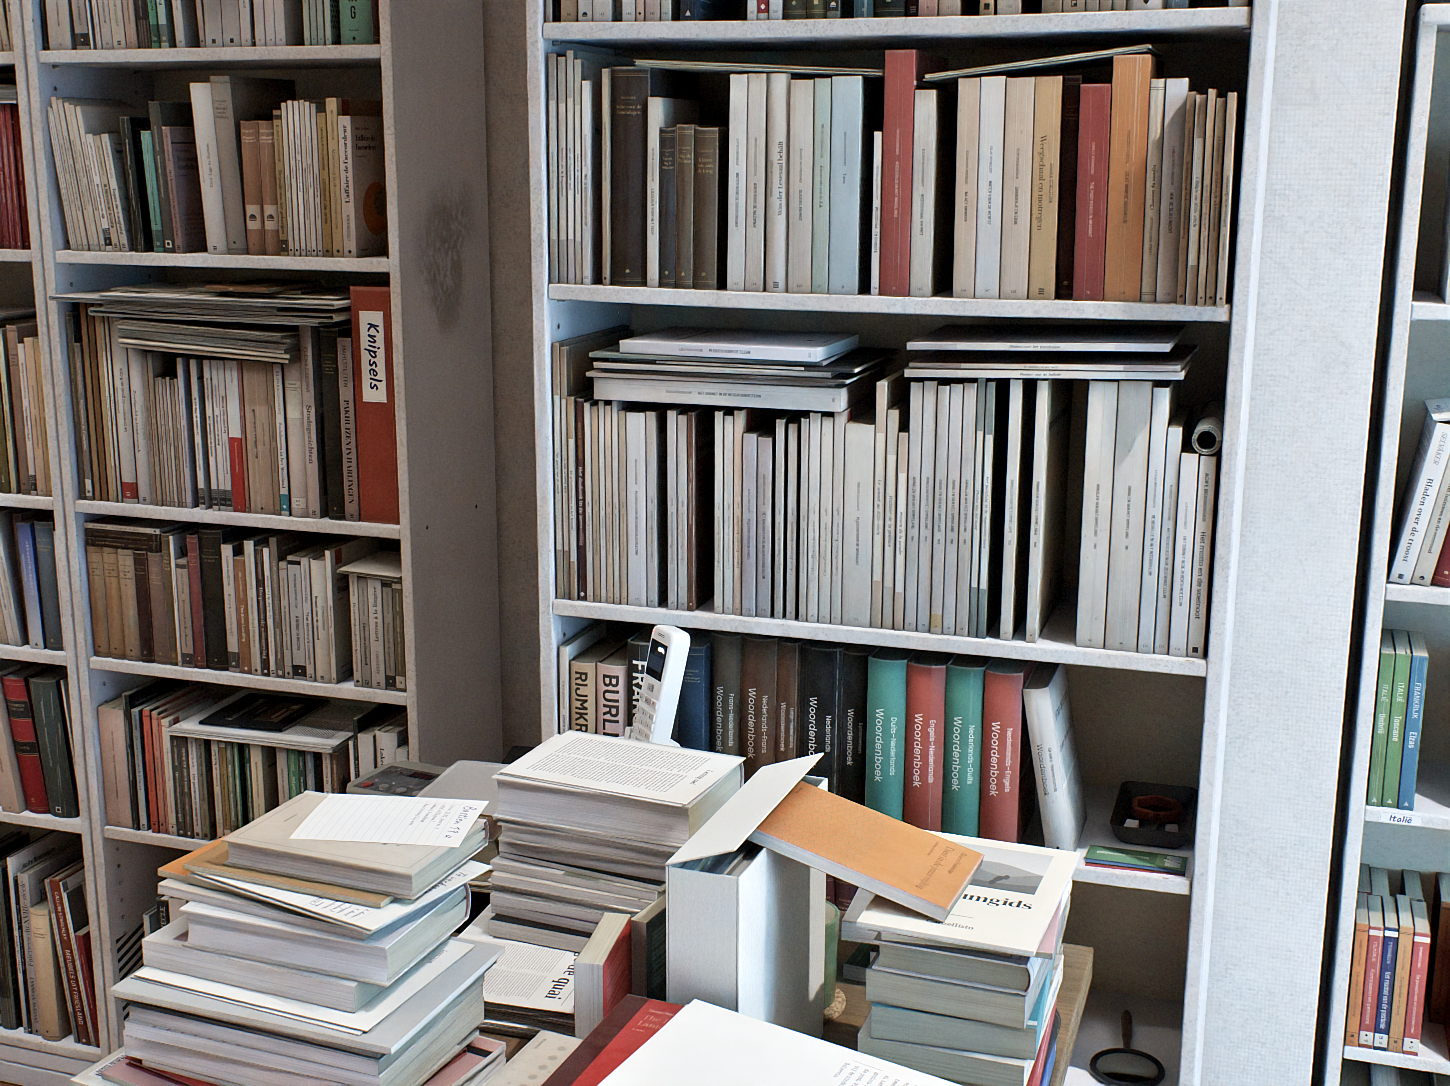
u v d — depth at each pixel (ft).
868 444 6.270
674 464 6.532
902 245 6.072
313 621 8.428
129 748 8.950
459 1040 4.833
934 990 4.643
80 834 9.948
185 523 8.807
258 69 8.778
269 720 8.858
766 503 6.454
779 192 6.182
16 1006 9.676
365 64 8.220
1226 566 5.918
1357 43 6.349
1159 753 7.044
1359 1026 7.395
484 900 6.104
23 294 9.599
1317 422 6.677
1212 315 5.770
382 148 8.065
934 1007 4.654
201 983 4.690
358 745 8.481
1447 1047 7.376
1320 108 6.436
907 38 6.081
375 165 8.016
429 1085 4.697
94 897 9.199
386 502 8.155
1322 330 6.600
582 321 6.886
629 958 5.050
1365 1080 7.612
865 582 6.387
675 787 5.564
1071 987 5.830
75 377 8.568
